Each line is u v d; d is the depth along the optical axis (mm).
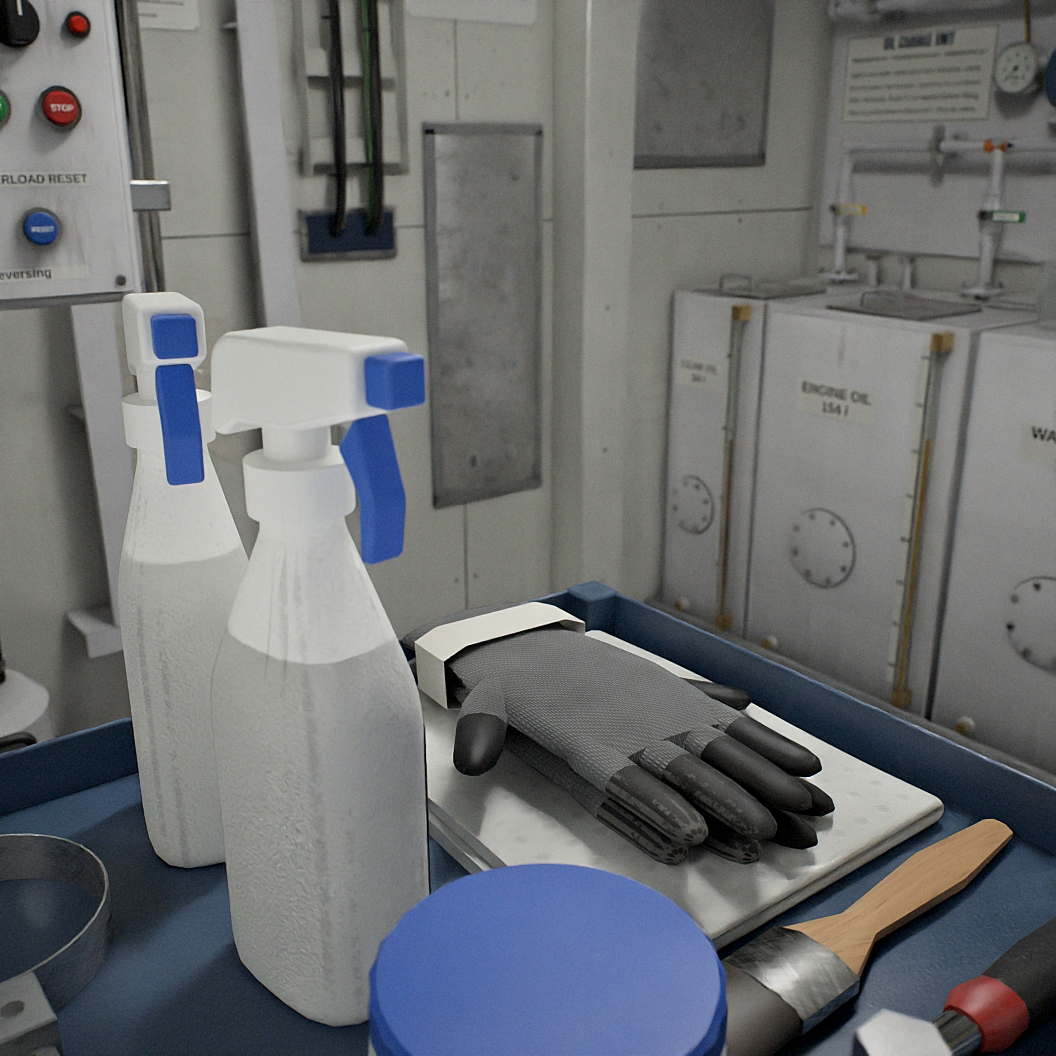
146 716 480
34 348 1853
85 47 1028
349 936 397
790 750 514
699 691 572
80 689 2048
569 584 2633
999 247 2550
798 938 436
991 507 2127
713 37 2537
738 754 508
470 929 330
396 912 408
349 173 2116
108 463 1860
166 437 432
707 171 2672
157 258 1202
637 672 583
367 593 389
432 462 2393
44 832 530
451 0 2150
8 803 545
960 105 2559
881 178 2758
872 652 2419
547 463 2596
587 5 2216
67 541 1966
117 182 1075
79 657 2032
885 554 2342
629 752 510
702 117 2578
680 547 2840
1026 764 2119
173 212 1935
